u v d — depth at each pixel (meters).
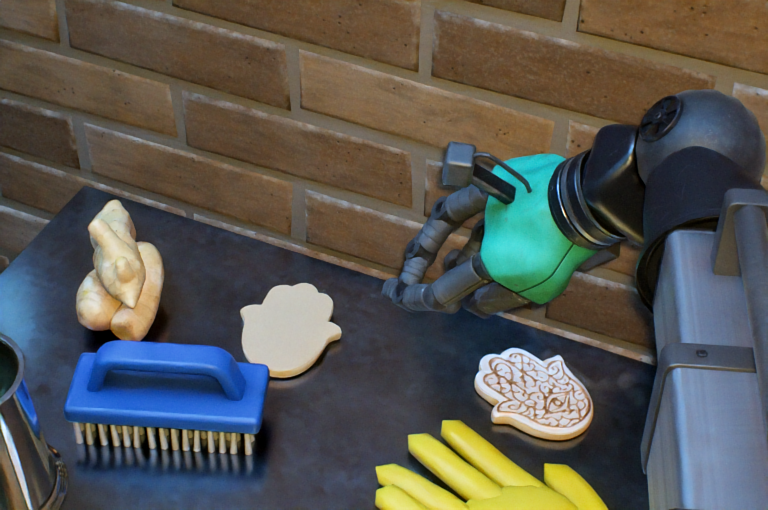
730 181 0.733
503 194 0.875
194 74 1.119
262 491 1.005
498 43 0.977
